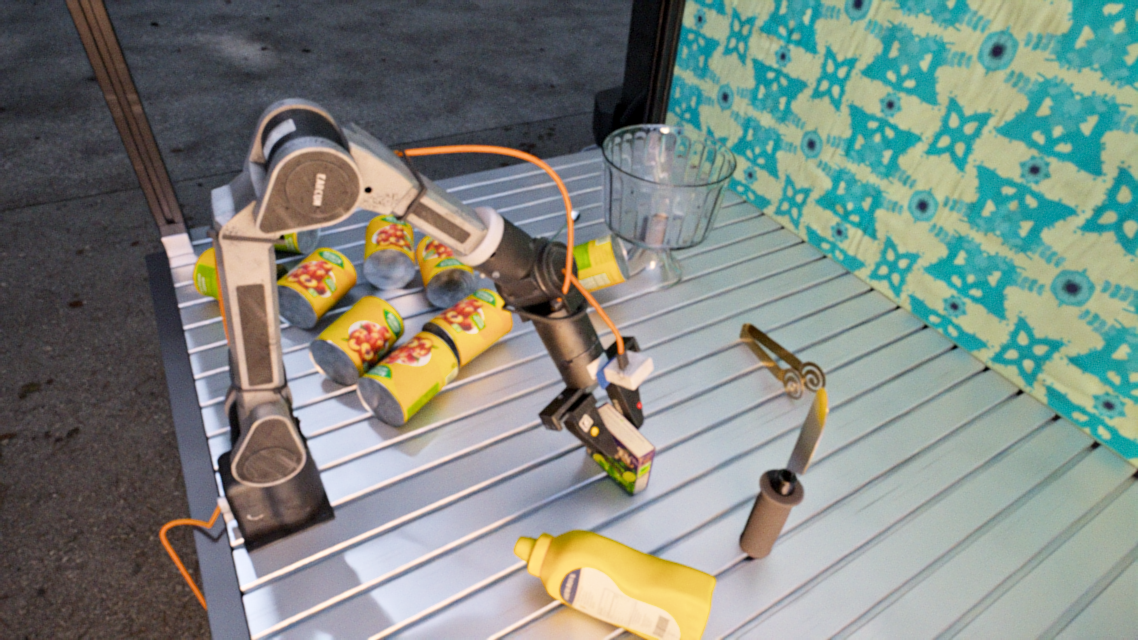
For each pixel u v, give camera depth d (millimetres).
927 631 648
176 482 1670
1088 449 873
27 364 1939
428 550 672
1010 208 879
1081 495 797
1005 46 828
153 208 997
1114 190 773
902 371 952
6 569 1465
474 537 693
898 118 980
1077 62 767
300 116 476
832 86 1062
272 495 638
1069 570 714
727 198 1312
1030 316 898
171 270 992
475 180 1286
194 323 906
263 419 559
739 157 1290
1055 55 784
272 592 625
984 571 705
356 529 684
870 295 1090
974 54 862
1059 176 818
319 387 833
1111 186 774
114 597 1437
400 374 762
